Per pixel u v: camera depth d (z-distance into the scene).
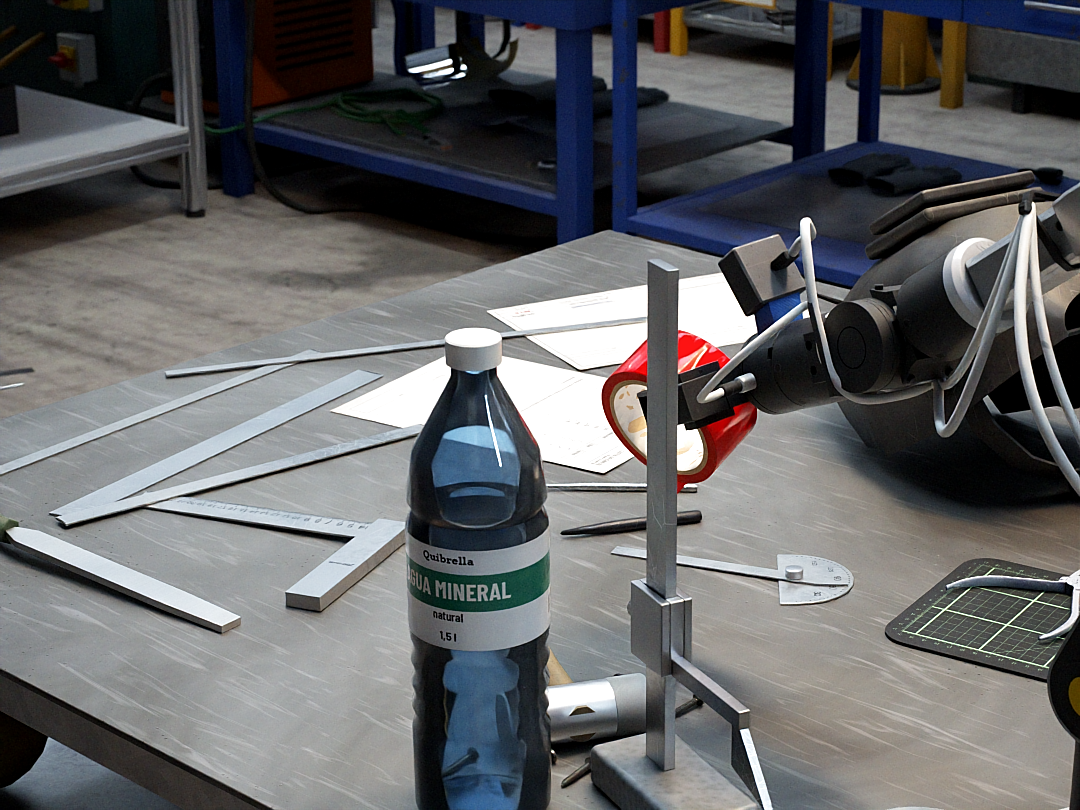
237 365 2.391
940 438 2.196
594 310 2.548
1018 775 1.620
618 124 5.433
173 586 1.917
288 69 6.729
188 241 6.071
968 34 7.219
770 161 6.728
